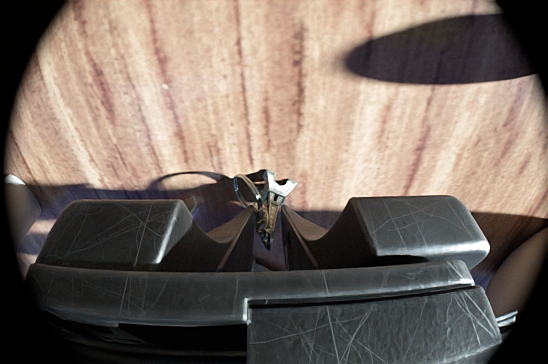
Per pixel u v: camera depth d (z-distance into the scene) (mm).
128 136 145
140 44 112
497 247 187
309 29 105
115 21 105
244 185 162
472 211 163
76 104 133
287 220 111
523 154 133
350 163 146
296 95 124
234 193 167
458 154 137
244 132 138
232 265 73
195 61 116
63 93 129
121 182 168
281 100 126
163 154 151
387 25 101
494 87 112
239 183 161
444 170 145
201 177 160
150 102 131
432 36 102
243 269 99
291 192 163
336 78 117
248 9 102
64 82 125
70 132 145
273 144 142
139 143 147
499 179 145
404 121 128
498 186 149
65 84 125
